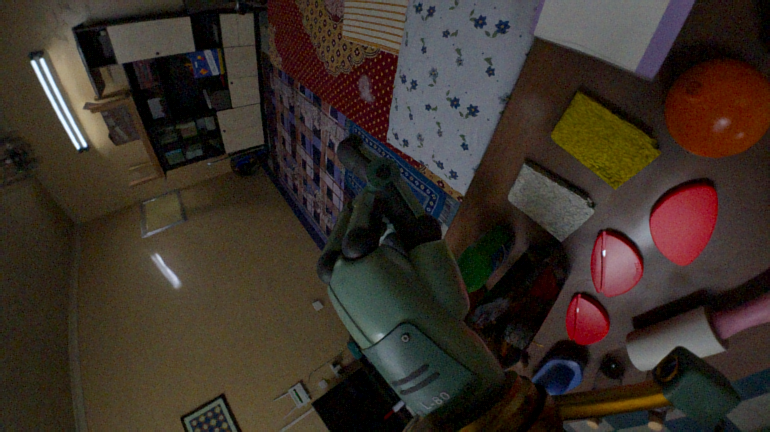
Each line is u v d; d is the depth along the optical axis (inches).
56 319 64.01
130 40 71.17
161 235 114.55
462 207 17.04
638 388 2.73
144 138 97.03
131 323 81.59
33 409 38.11
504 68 19.38
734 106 4.12
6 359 37.05
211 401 71.73
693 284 7.85
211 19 98.11
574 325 12.83
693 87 4.80
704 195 6.64
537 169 11.94
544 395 3.63
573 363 12.47
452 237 18.81
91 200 103.98
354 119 45.00
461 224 17.67
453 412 3.29
